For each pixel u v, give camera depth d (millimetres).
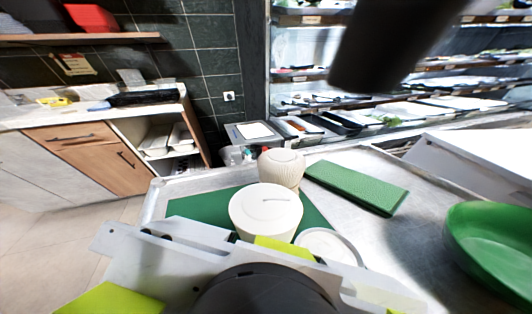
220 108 1429
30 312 716
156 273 64
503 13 826
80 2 812
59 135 770
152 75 1119
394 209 239
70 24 730
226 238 96
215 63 1160
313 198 284
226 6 955
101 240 89
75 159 883
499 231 200
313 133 1028
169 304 61
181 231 83
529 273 169
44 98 1001
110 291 61
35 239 1026
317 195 289
